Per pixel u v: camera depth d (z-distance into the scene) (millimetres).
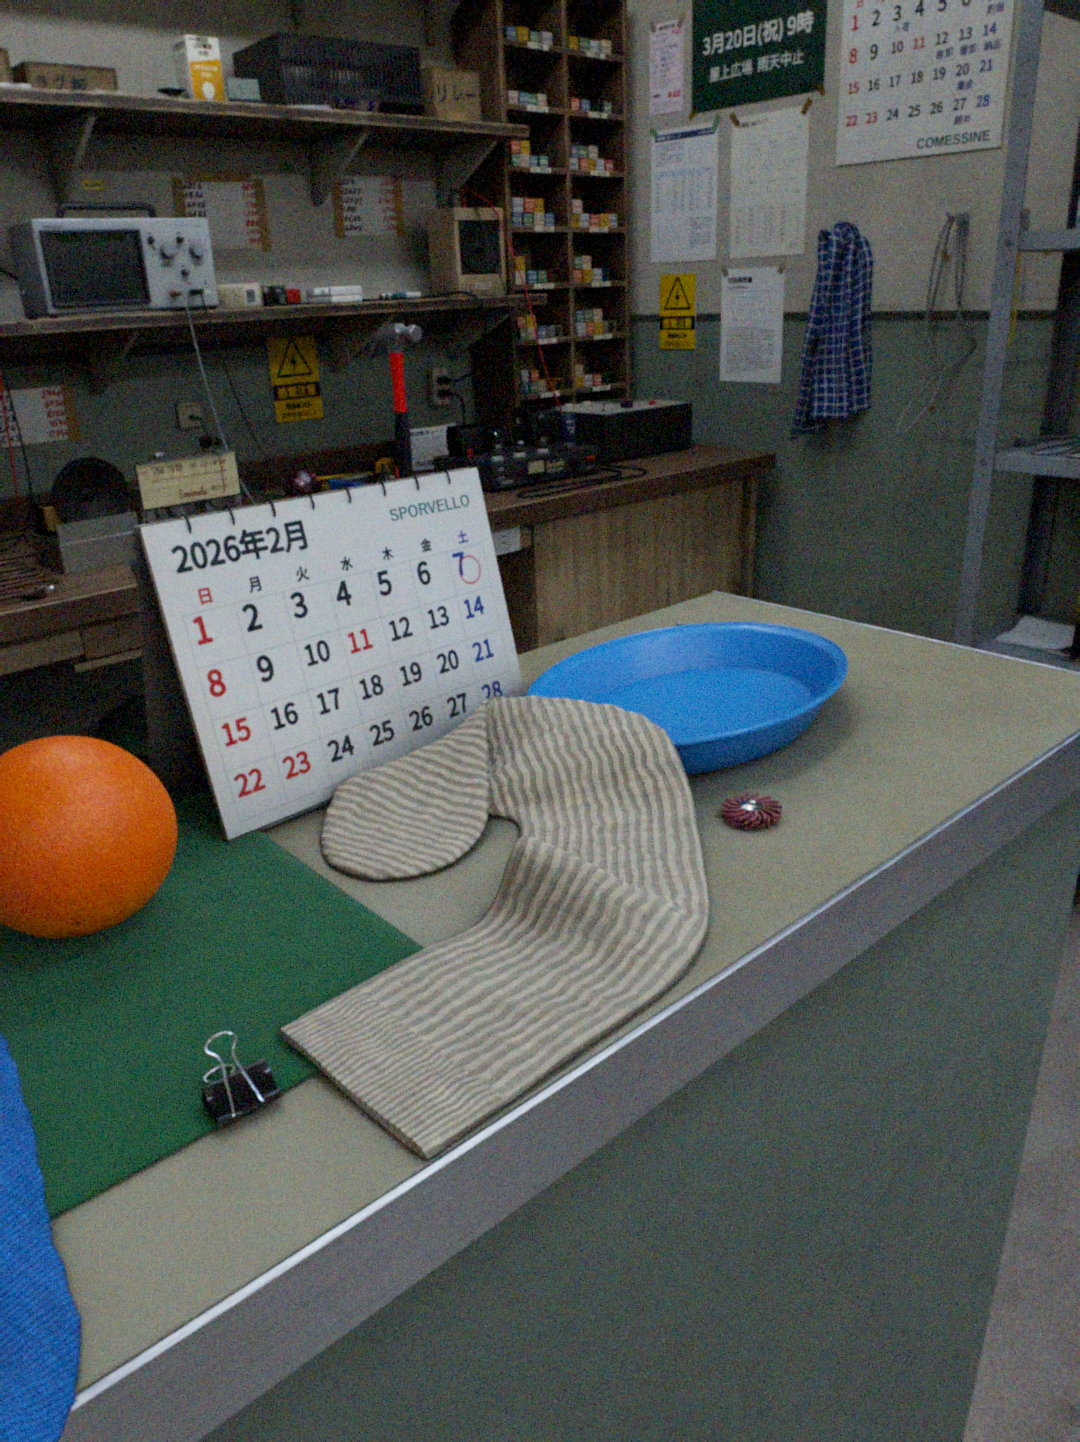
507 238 2259
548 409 2281
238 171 2083
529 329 2491
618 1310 385
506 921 367
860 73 2088
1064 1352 1161
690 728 527
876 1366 613
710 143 2398
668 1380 430
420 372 2498
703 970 346
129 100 1683
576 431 2427
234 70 1993
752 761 495
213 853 429
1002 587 2190
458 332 2478
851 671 603
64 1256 249
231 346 2173
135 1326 231
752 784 472
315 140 2127
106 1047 318
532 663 638
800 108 2209
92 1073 307
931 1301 652
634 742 454
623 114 2489
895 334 2204
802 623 691
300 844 437
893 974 470
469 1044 310
